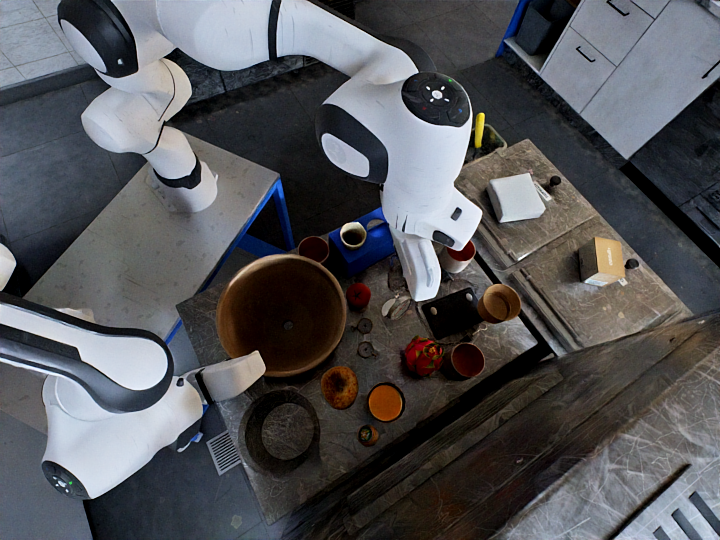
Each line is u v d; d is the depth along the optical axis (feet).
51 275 3.192
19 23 6.409
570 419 1.391
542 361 2.932
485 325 3.076
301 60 7.588
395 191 1.399
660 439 1.076
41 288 3.140
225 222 3.527
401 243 1.775
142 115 2.505
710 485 1.036
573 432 1.285
